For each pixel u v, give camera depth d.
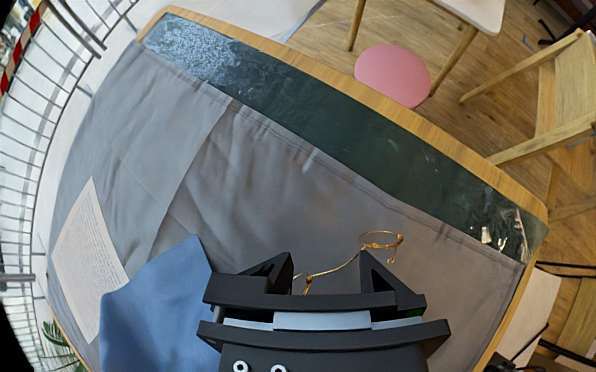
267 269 0.119
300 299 0.086
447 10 0.633
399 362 0.066
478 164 0.209
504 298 0.182
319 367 0.064
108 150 0.164
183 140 0.180
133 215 0.157
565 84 0.429
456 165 0.206
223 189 0.176
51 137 0.551
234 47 0.207
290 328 0.076
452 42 1.176
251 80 0.201
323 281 0.171
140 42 0.197
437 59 1.129
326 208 0.183
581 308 0.568
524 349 0.299
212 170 0.178
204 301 0.079
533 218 0.205
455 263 0.185
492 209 0.201
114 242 0.147
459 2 0.567
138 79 0.185
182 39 0.203
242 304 0.081
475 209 0.199
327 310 0.083
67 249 0.123
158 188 0.167
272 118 0.195
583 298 0.589
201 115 0.187
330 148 0.195
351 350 0.070
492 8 0.590
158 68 0.191
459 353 0.166
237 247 0.168
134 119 0.176
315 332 0.078
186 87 0.191
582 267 0.591
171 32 0.204
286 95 0.201
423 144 0.206
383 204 0.189
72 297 0.107
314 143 0.195
